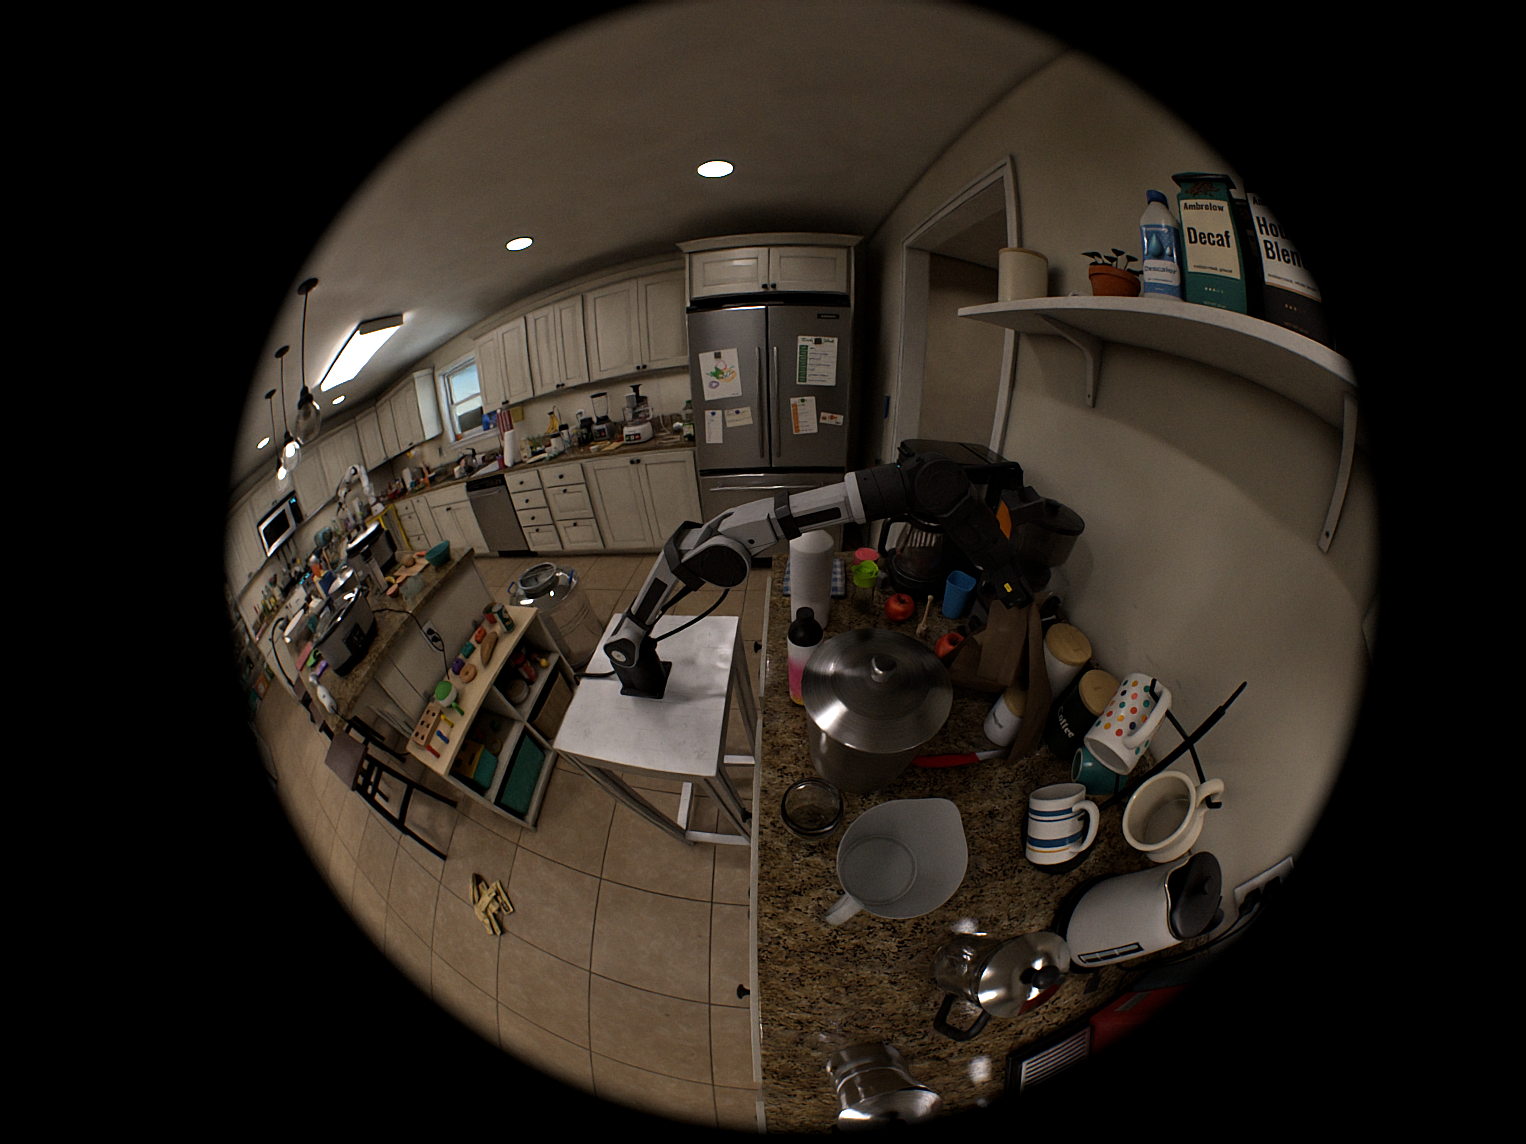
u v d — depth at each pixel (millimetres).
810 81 260
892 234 1331
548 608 1398
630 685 565
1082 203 246
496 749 838
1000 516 352
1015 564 353
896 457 1857
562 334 1812
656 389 2445
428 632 740
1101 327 306
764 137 576
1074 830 229
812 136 577
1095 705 359
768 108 396
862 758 334
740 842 883
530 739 1016
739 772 1240
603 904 645
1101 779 279
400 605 668
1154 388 300
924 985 157
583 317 1777
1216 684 198
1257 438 124
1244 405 133
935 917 248
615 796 583
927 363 2400
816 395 1796
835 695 360
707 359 1649
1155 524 349
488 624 1069
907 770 456
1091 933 111
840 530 2292
